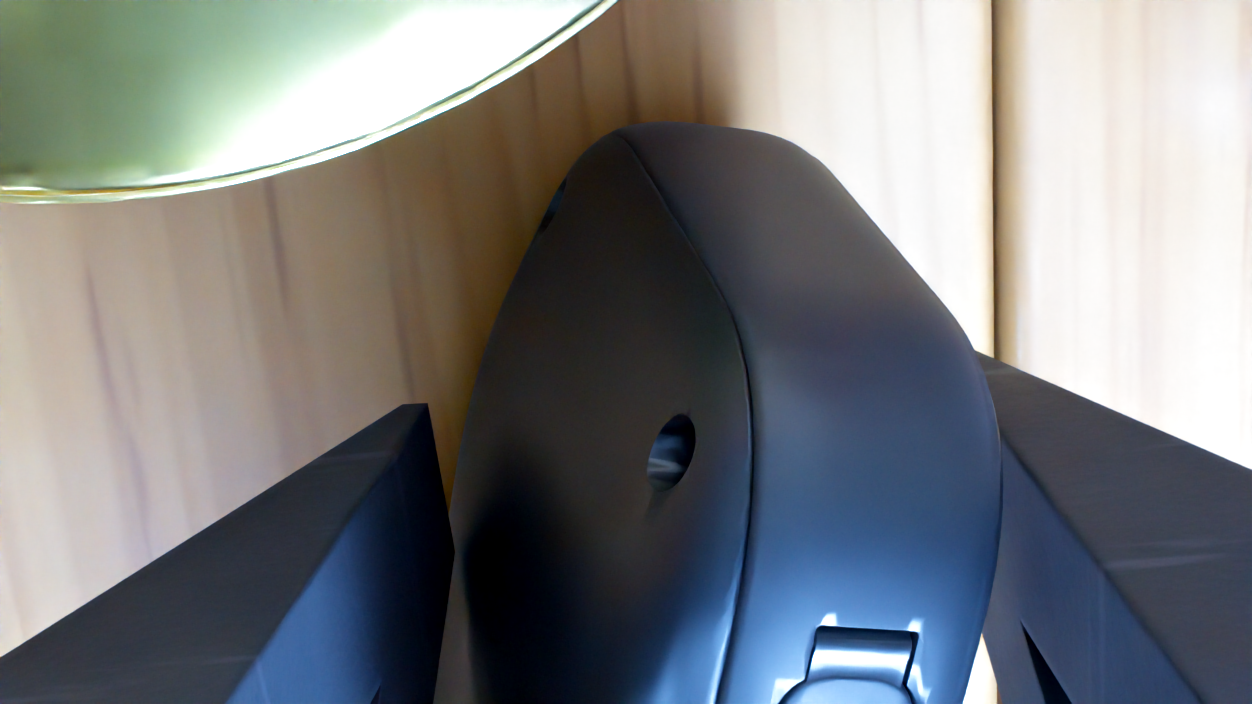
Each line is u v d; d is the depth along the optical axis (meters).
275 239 0.130
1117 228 0.141
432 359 0.135
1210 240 0.143
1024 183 0.139
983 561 0.095
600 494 0.101
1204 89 0.138
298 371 0.134
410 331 0.134
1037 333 0.143
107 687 0.090
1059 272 0.141
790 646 0.093
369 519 0.109
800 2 0.131
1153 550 0.090
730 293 0.099
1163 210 0.141
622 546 0.097
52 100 0.090
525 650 0.107
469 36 0.093
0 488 0.133
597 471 0.102
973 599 0.095
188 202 0.128
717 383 0.095
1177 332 0.145
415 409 0.121
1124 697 0.089
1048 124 0.137
